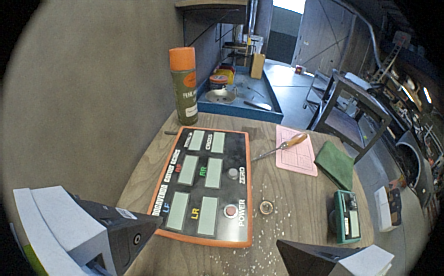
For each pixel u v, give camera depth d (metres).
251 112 0.535
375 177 1.201
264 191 0.266
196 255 0.169
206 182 0.225
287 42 5.632
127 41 0.176
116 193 0.226
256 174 0.296
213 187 0.219
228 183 0.228
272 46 6.036
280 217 0.223
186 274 0.142
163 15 0.242
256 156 0.334
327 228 0.192
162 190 0.207
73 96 0.105
